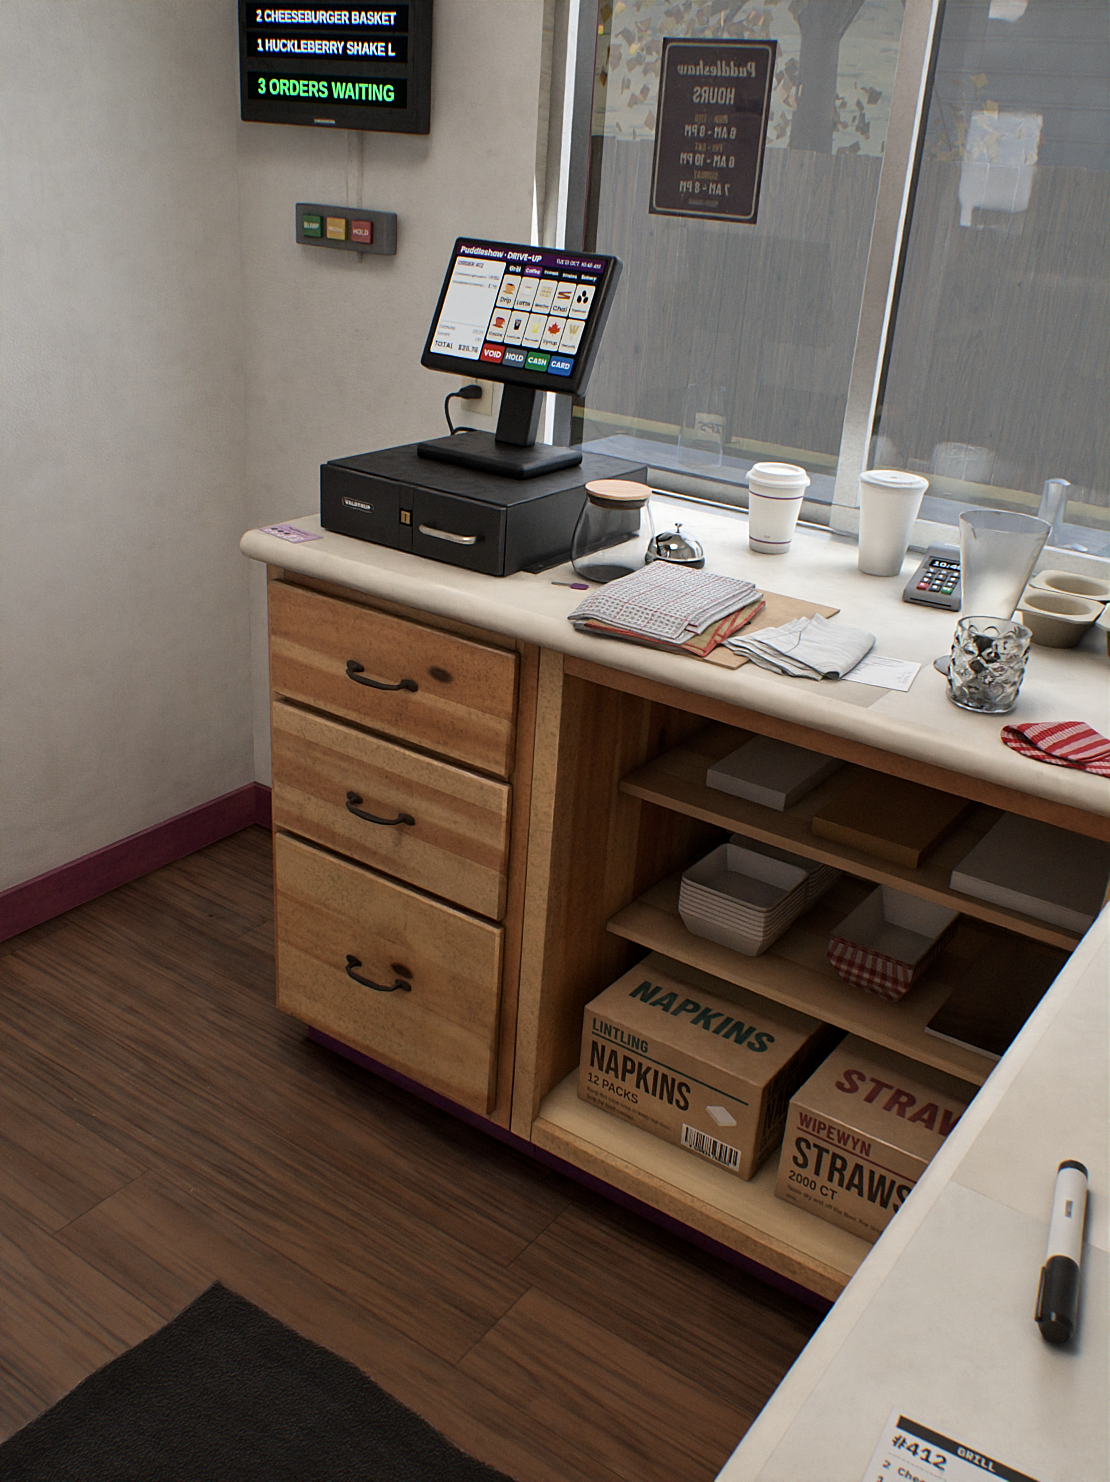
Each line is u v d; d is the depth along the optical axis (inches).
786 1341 74.63
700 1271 78.86
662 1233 81.40
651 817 85.05
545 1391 70.70
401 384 100.62
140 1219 79.82
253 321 107.25
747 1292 77.64
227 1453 66.04
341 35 90.31
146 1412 67.85
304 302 103.64
